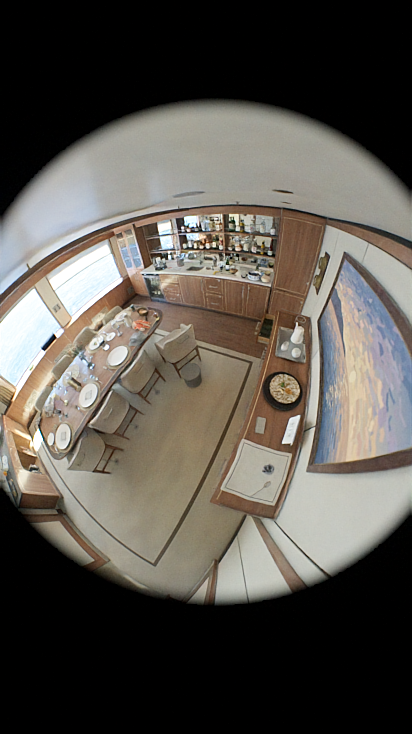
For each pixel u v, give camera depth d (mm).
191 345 2068
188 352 2102
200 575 509
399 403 228
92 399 1328
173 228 2488
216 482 1405
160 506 1184
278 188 296
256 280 2348
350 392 537
